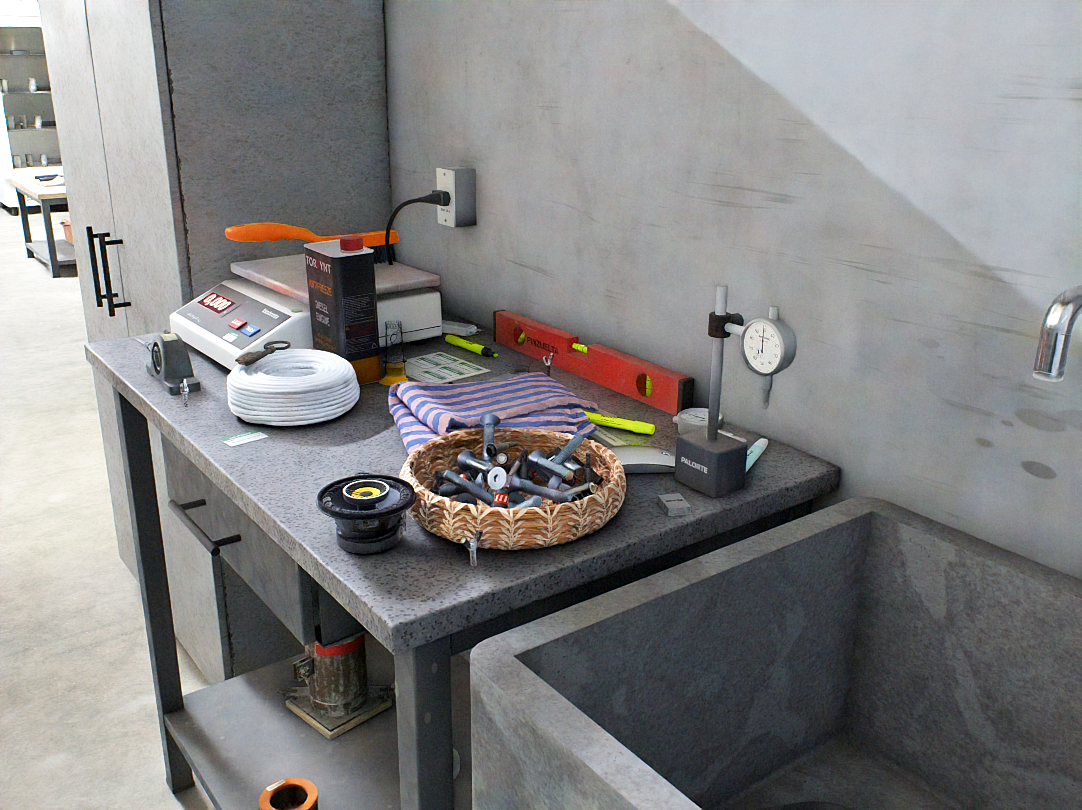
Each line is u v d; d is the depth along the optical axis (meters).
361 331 1.445
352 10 1.824
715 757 1.086
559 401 1.317
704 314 1.345
